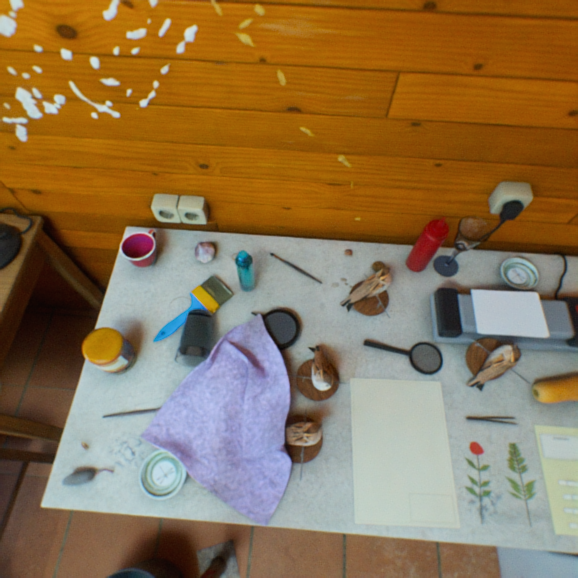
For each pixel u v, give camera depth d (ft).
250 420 2.830
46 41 2.157
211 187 3.148
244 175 2.995
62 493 2.658
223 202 3.313
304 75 2.223
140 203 3.407
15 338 5.668
